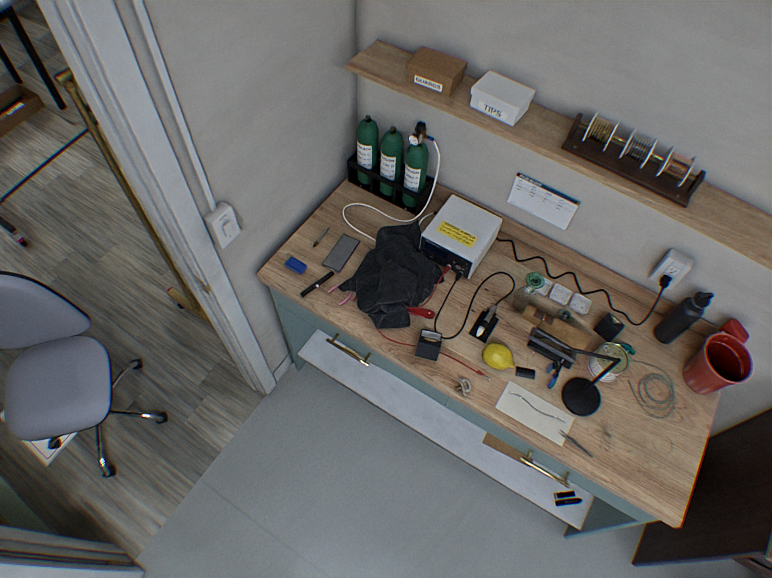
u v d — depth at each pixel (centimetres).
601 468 130.8
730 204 112.5
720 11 87.4
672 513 124.2
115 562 171.5
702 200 112.7
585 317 156.3
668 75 103.5
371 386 217.0
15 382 175.9
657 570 193.3
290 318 197.4
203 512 202.4
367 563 194.5
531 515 206.0
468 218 161.2
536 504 193.5
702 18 90.5
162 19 86.6
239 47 107.8
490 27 120.3
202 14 94.0
